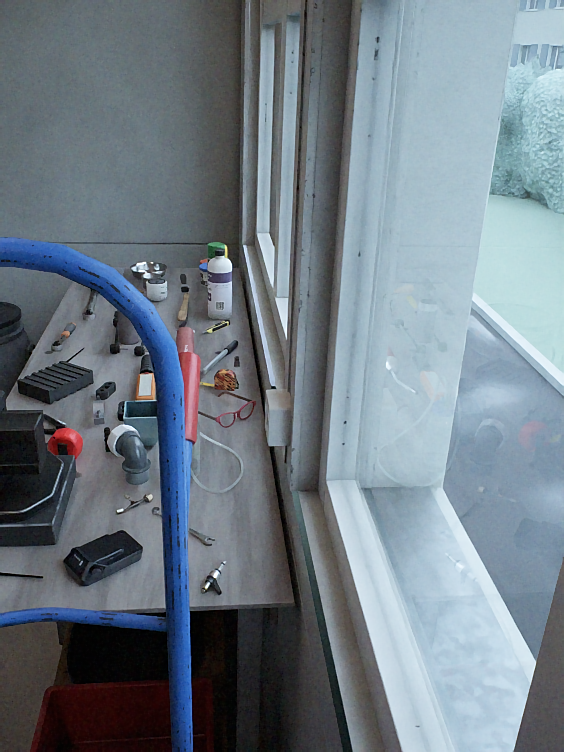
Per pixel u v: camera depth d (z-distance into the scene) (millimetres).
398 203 1133
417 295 1204
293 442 1305
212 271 2391
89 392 1923
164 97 3107
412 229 1154
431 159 1108
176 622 794
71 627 2134
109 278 621
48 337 2269
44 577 1255
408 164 1108
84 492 1496
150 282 2602
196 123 3165
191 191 3290
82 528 1385
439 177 1122
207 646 2084
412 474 1360
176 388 673
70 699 1705
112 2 2933
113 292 625
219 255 2386
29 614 813
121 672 1981
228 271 2399
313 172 1100
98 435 1714
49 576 1258
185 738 876
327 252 1157
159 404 681
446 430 1325
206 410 1851
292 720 1373
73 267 612
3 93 3040
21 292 3417
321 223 1135
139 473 1518
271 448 1770
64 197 3248
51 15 2933
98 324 2388
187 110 3139
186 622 801
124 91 3082
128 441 1513
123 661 2017
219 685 1959
